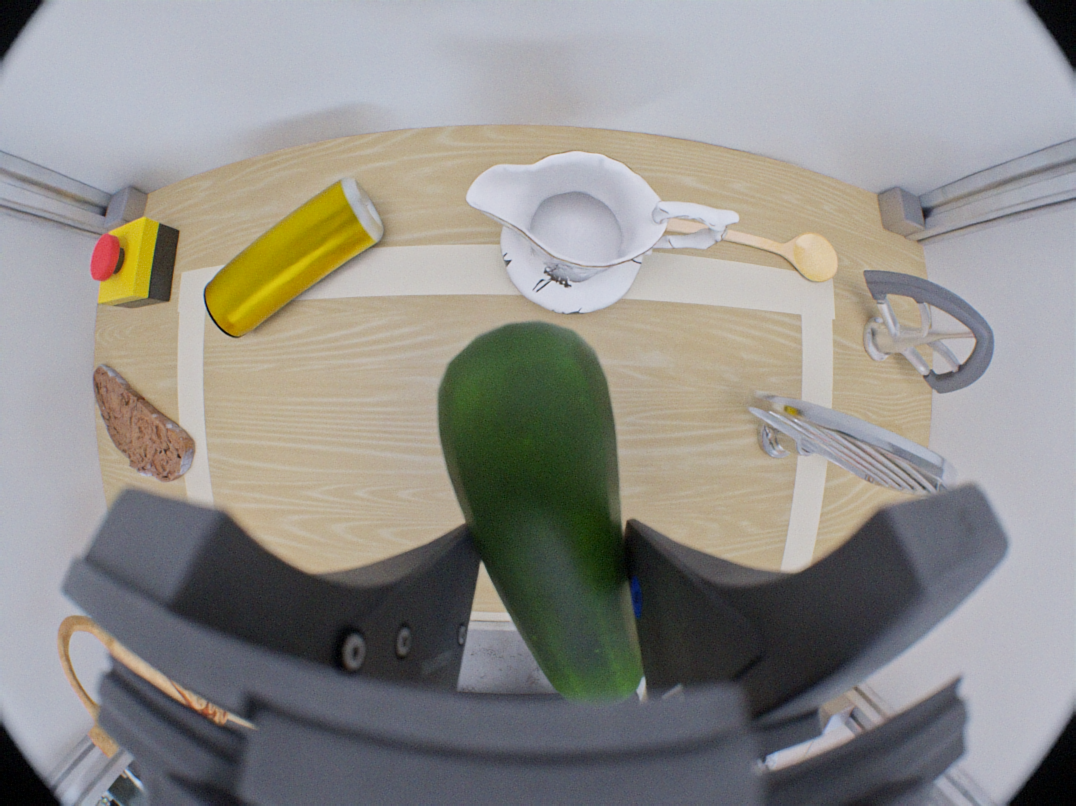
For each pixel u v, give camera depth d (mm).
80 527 228
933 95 122
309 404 286
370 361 286
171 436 266
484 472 92
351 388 286
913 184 245
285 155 275
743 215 290
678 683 72
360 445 288
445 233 284
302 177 277
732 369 295
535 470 90
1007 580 155
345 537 291
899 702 241
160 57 107
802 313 295
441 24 163
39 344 181
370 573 70
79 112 96
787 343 296
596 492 100
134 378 277
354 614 51
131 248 219
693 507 299
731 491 300
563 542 101
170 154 219
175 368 279
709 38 162
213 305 229
